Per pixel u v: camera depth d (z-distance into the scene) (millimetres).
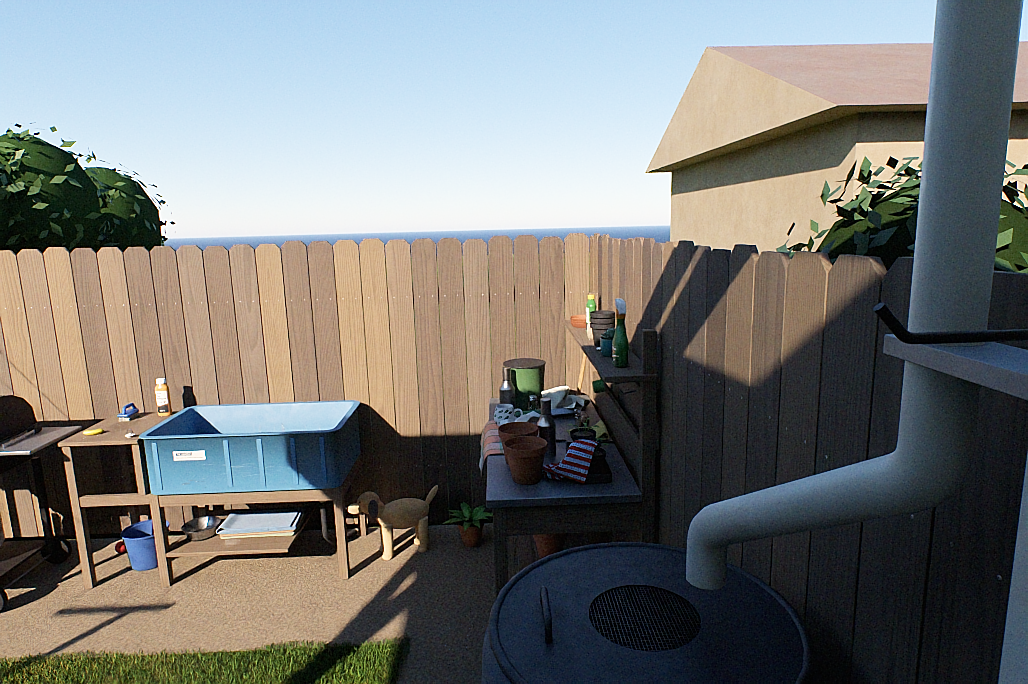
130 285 3511
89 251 3470
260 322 3573
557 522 2129
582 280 3594
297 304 3562
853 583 962
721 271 1484
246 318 3566
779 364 1192
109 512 3752
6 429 3141
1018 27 544
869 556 917
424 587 3174
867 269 900
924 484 626
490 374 3674
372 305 3578
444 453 3751
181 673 2597
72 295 3509
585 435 2424
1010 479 658
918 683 816
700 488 1693
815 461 1071
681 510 1881
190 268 3505
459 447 3748
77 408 3625
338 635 2816
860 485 691
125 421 3414
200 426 3614
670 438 1978
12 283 3486
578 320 2971
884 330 865
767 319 1239
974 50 546
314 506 3714
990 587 690
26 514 3729
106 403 3626
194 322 3560
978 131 555
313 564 3420
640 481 2127
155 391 3476
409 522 3462
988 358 536
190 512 3762
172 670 2618
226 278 3522
